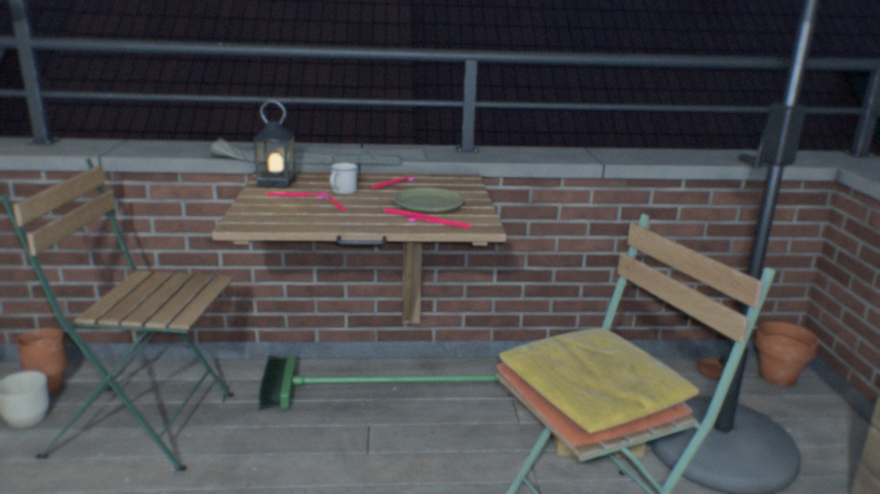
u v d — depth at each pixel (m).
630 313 2.728
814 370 2.728
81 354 2.626
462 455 2.178
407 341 2.703
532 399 1.595
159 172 2.407
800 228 2.650
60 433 2.064
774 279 2.719
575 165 2.476
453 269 2.611
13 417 2.208
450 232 1.897
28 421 2.235
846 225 2.545
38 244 1.862
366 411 2.380
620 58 2.533
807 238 2.667
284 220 1.943
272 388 2.390
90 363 2.615
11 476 2.032
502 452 2.198
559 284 2.663
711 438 2.178
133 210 2.448
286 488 2.024
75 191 2.052
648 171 2.502
